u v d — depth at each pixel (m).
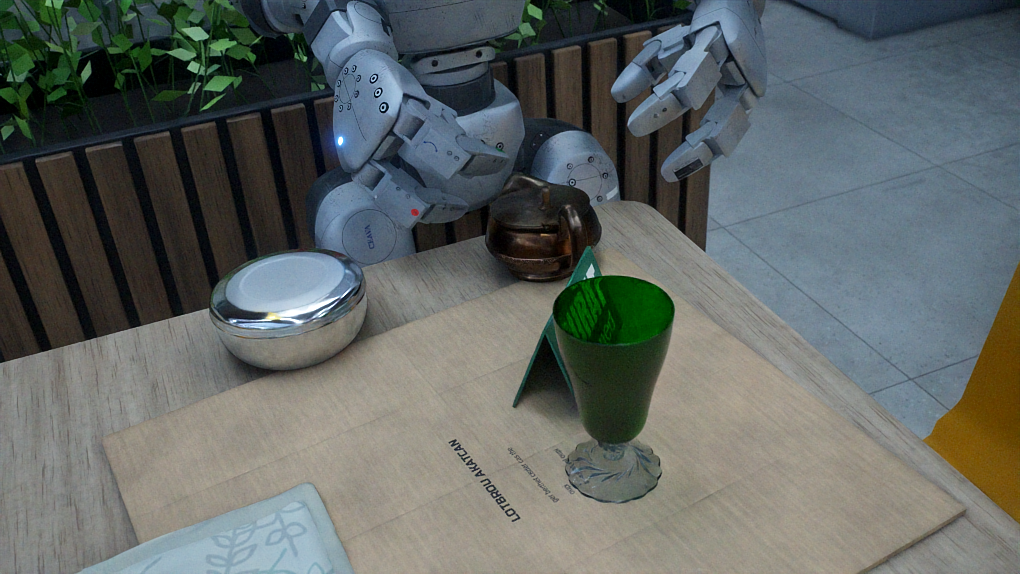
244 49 1.146
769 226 2.257
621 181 1.402
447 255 0.826
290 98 1.166
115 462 0.636
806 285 2.059
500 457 0.620
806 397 0.651
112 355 0.737
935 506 0.569
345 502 0.596
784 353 0.696
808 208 2.313
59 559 0.578
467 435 0.638
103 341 0.752
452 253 0.828
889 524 0.560
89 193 1.121
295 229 1.231
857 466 0.597
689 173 0.824
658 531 0.564
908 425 1.702
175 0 1.286
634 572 0.541
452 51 0.966
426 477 0.609
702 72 0.772
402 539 0.570
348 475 0.615
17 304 1.139
